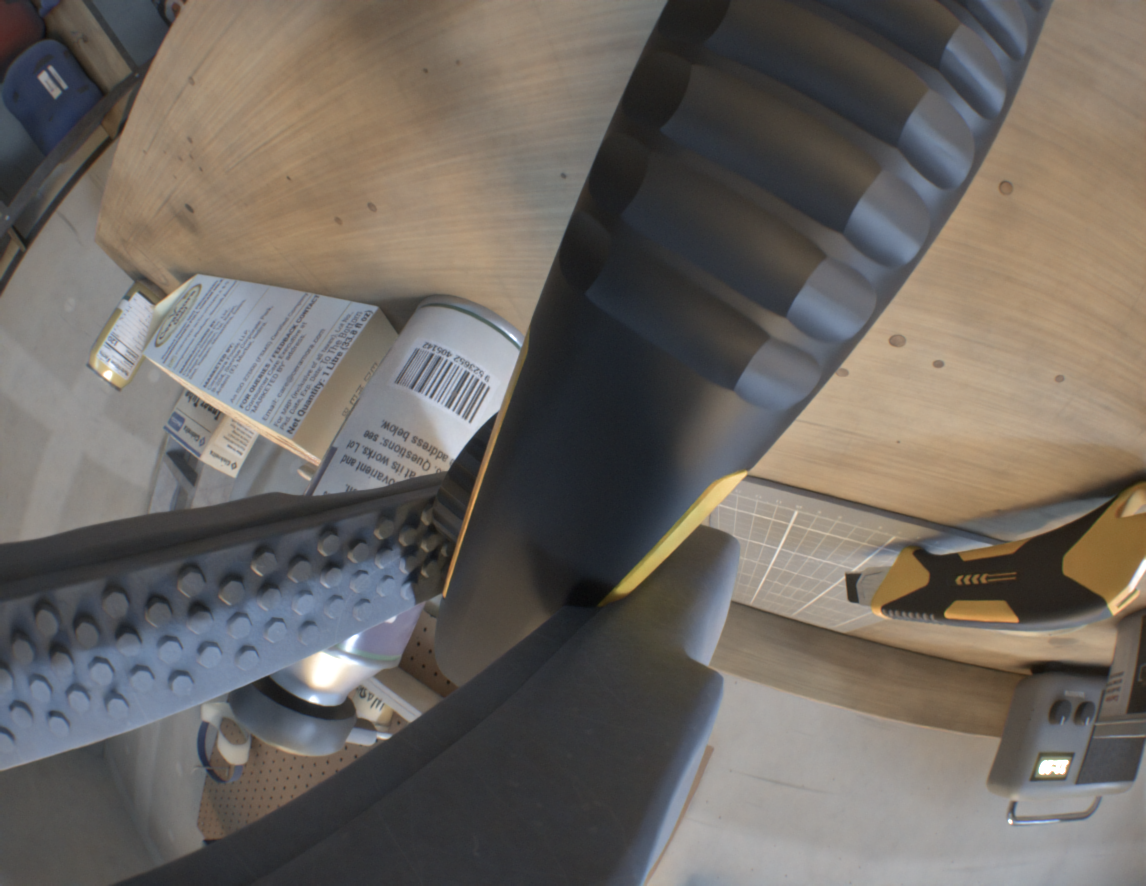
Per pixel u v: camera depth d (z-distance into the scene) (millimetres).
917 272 70
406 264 145
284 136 98
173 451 943
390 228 128
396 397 138
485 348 150
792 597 358
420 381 140
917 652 406
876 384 104
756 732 449
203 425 292
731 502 216
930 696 374
